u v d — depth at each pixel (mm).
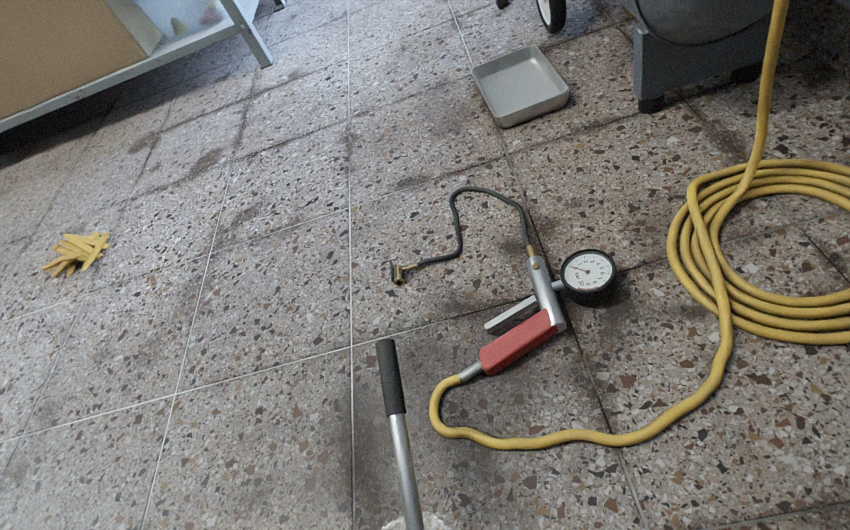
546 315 577
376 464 562
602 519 458
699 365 517
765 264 563
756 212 609
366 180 909
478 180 811
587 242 663
